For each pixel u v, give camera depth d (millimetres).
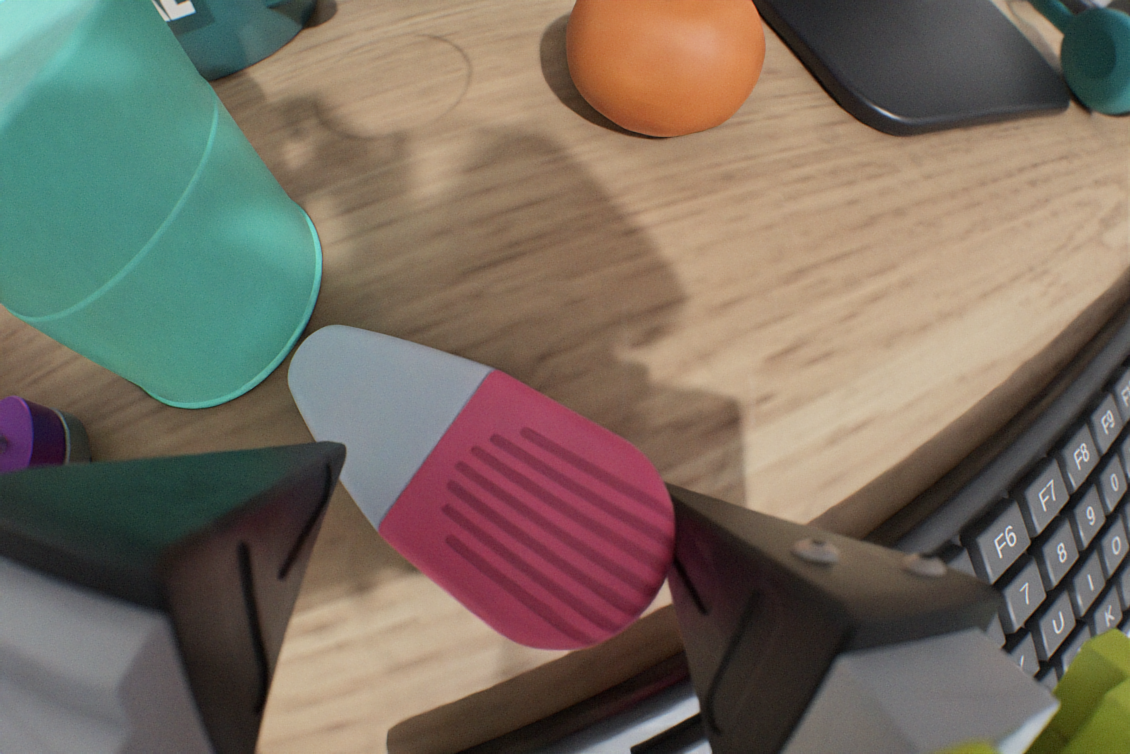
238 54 154
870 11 199
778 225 161
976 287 165
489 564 79
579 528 78
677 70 128
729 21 122
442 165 155
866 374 148
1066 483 120
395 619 114
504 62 173
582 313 144
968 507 118
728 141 171
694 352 144
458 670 112
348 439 101
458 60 172
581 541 77
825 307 154
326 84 163
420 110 162
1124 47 180
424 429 96
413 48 172
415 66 169
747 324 149
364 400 105
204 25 135
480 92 167
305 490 64
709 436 137
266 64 165
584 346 141
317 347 119
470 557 81
